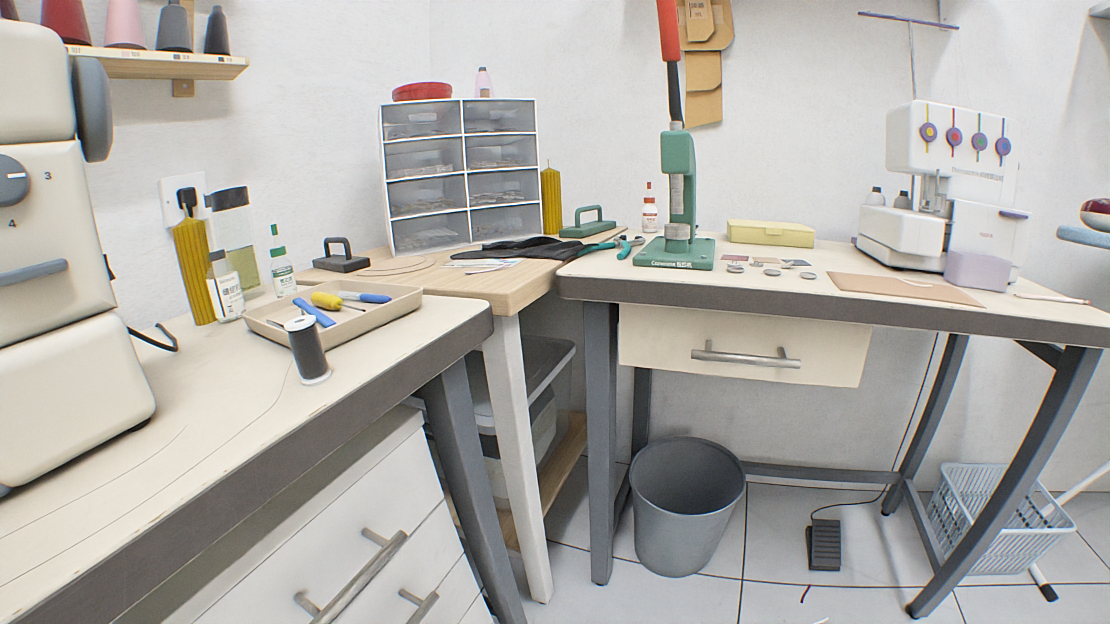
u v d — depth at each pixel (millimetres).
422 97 664
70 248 120
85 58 113
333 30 646
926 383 756
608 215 955
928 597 469
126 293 363
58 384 106
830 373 428
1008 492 356
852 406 864
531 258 601
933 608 463
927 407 694
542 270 520
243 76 489
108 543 81
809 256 568
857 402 855
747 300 421
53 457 100
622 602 726
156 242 405
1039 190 484
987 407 685
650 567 795
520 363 531
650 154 864
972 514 664
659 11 401
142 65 282
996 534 373
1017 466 351
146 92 331
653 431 1122
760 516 919
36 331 105
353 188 821
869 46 572
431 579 398
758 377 469
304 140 664
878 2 520
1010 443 668
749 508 955
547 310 1114
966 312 311
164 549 102
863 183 693
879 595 584
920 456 709
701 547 718
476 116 848
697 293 441
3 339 87
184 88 384
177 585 141
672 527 692
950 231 447
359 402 238
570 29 813
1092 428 524
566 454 947
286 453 181
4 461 76
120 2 223
